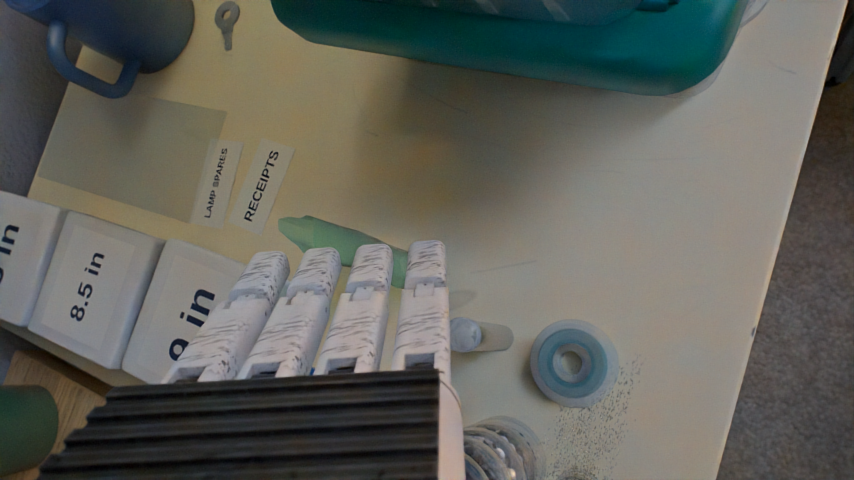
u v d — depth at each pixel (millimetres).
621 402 281
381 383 118
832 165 908
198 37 440
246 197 392
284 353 150
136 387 123
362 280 186
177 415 114
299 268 199
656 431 273
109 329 371
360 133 368
